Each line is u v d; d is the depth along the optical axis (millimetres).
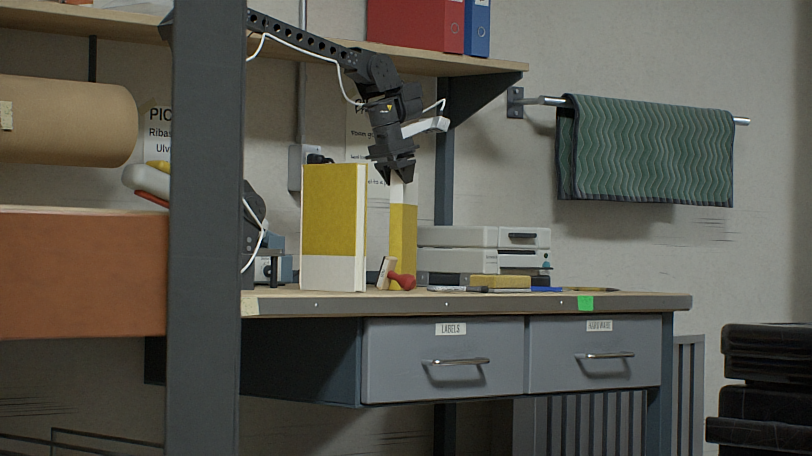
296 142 4046
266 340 3417
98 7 3692
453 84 4322
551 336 3566
